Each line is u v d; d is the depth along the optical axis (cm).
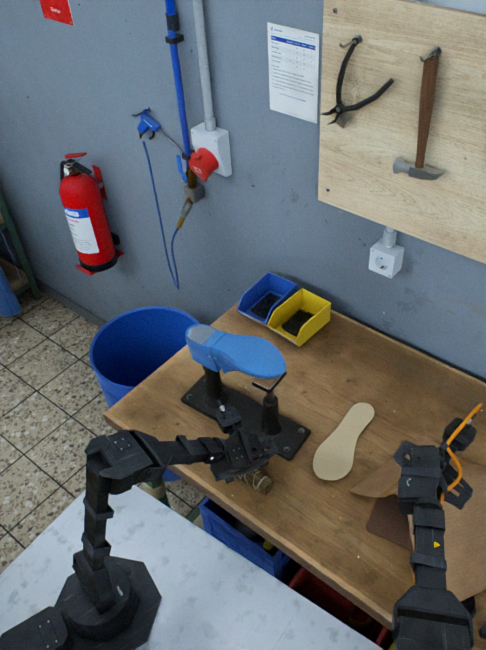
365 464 142.9
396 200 142.1
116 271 265.3
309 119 151.4
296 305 179.7
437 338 167.2
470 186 128.0
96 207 225.5
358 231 162.9
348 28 124.8
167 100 180.9
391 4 116.4
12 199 290.5
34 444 259.3
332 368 165.1
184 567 126.3
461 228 135.3
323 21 127.5
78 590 115.2
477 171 125.0
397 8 116.1
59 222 272.9
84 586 109.9
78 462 252.1
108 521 134.3
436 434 148.5
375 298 173.5
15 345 302.9
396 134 132.0
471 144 122.5
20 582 125.0
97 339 220.2
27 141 248.7
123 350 237.0
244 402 155.3
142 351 243.6
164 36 166.7
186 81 171.3
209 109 168.0
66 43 195.6
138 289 262.0
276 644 115.0
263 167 171.6
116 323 227.5
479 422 150.8
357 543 128.9
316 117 149.7
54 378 286.2
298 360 167.5
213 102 169.3
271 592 122.1
